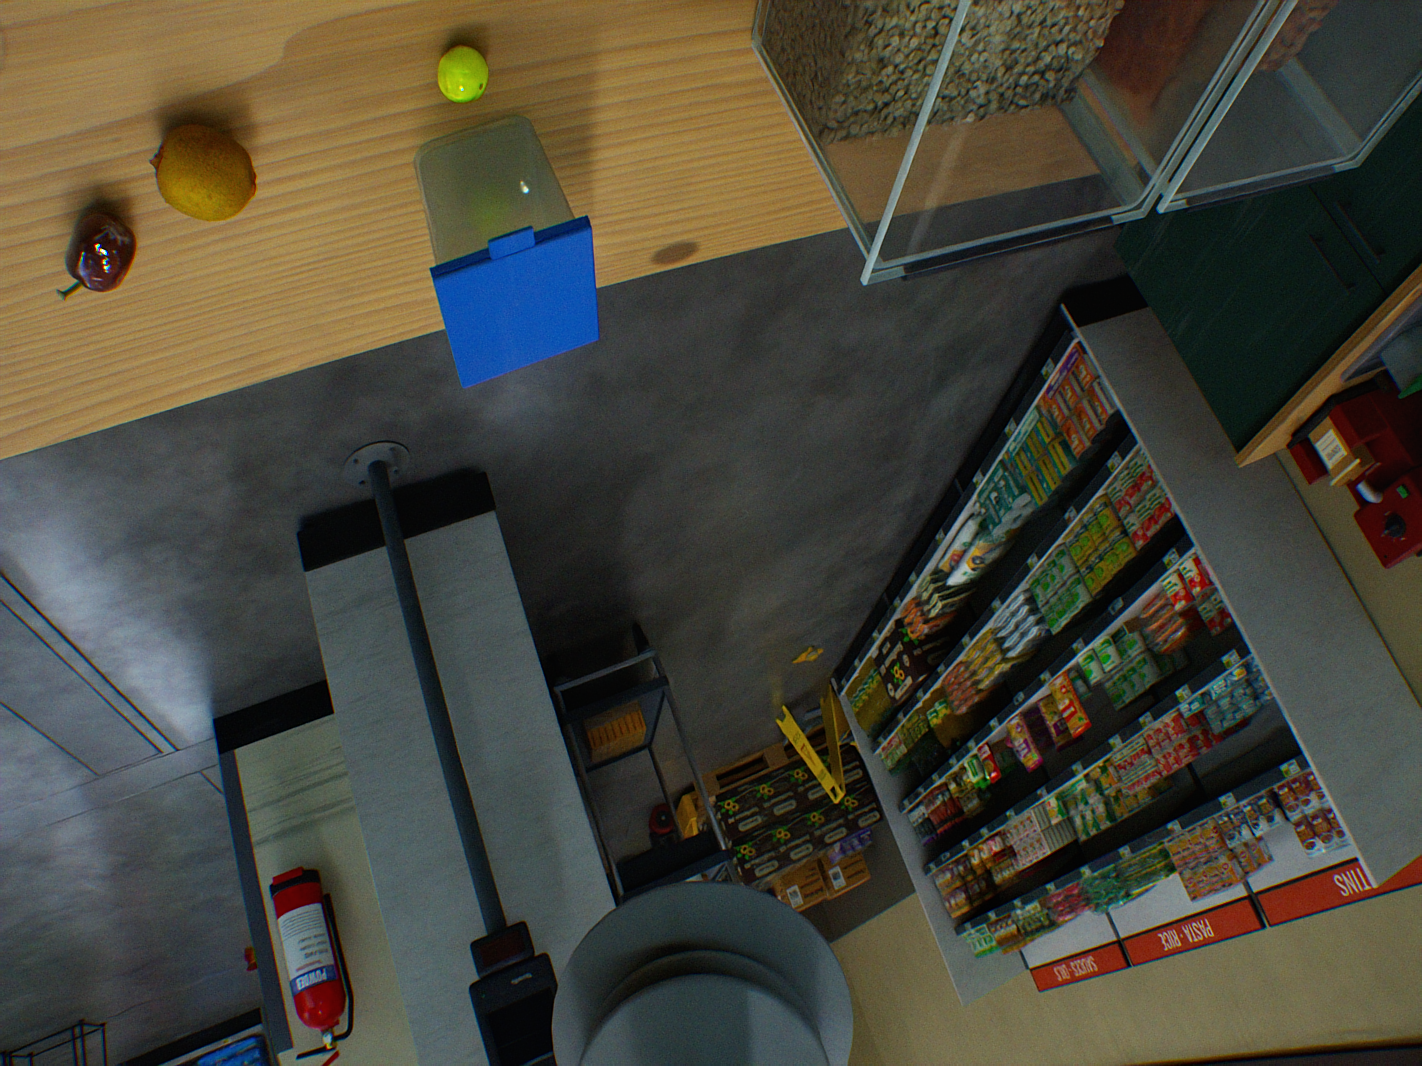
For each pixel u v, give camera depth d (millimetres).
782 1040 119
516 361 638
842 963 8348
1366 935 3045
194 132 505
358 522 2350
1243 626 2680
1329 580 2807
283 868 2816
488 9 547
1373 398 2339
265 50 505
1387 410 2331
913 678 4801
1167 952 3991
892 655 4957
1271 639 2678
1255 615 2703
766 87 691
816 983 131
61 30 447
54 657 2322
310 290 659
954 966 5155
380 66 546
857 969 8073
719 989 118
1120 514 3179
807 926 131
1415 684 2687
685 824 6693
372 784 2115
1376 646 2735
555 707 3741
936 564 4407
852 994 8248
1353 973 3130
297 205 597
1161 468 2869
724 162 737
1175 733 3191
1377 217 1978
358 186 608
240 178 518
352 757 2132
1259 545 2814
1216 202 678
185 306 619
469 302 573
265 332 671
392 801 2108
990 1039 5978
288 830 2864
